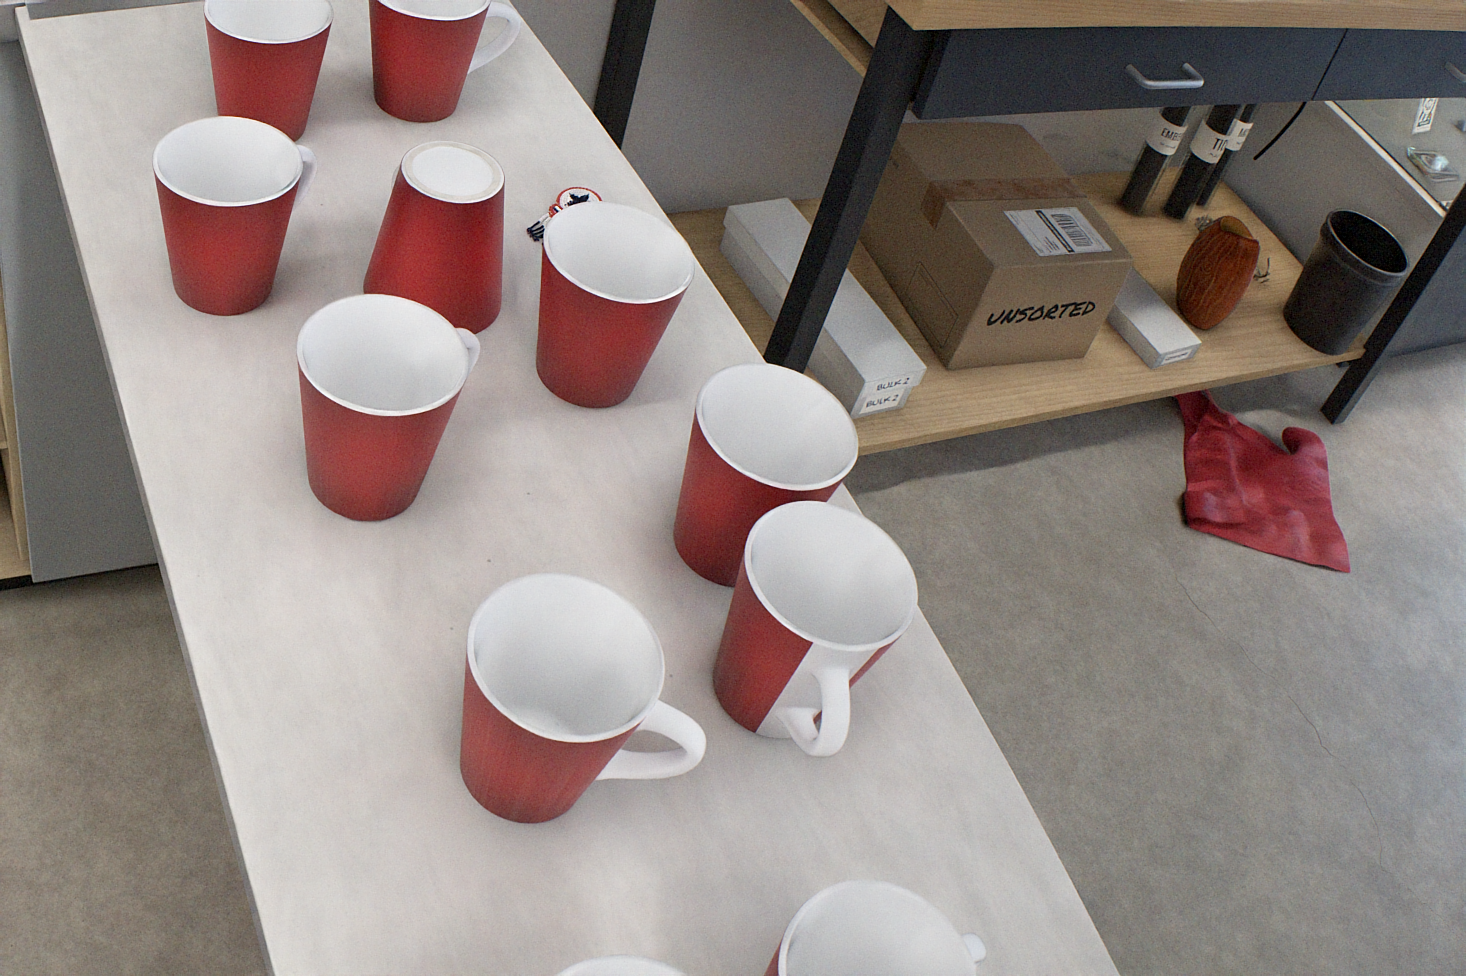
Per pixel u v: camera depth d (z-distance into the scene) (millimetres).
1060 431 2077
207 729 724
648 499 814
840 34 1462
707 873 657
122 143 1042
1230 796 1627
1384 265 1903
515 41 1138
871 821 670
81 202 996
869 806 676
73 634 1858
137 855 1651
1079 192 1911
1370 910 1491
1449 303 1990
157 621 1870
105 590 1904
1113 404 1912
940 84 1316
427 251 862
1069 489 1996
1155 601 1848
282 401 868
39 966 1560
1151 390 1915
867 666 642
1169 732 1700
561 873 661
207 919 1596
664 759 645
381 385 814
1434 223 1886
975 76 1316
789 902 644
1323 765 1645
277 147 886
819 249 1510
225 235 855
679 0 1897
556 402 865
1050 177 1934
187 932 1586
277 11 1023
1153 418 2096
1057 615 1839
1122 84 1358
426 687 733
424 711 723
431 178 854
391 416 722
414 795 691
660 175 2138
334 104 1074
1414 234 1934
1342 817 1588
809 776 690
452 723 718
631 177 1017
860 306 1909
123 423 873
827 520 682
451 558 788
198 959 1564
